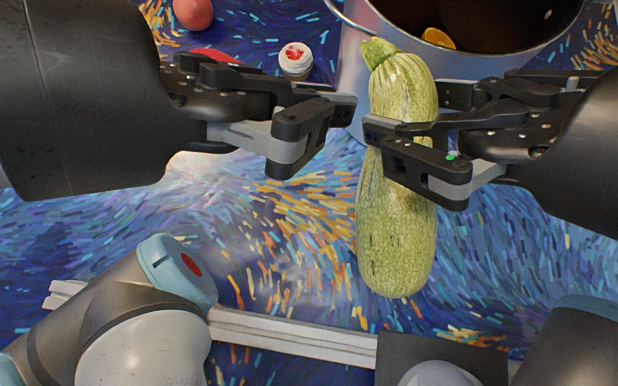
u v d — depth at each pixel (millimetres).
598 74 166
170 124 100
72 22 82
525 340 437
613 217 112
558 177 121
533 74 190
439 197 146
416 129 172
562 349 241
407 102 210
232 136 113
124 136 93
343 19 292
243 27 597
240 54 578
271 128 106
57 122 81
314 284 456
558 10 322
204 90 118
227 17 604
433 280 460
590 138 110
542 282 461
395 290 211
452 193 137
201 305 242
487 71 296
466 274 463
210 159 514
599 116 109
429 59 290
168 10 607
